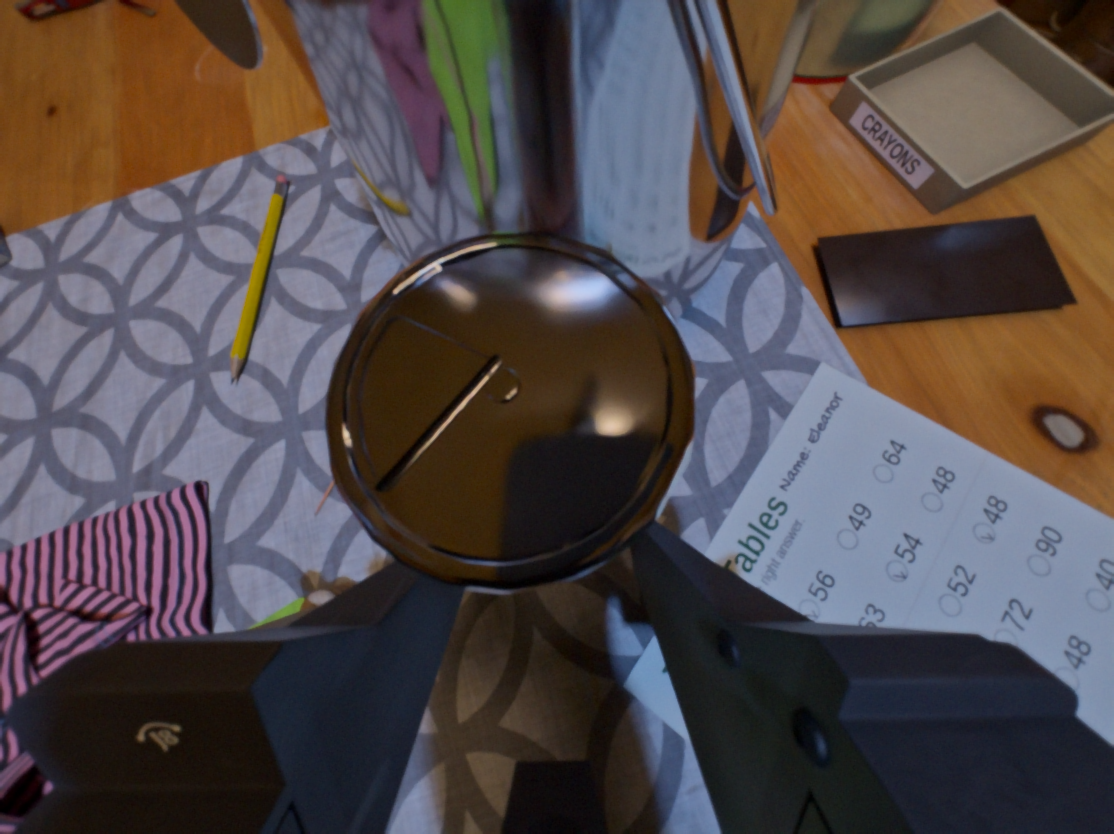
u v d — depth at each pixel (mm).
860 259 230
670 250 144
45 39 372
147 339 265
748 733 61
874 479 201
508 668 192
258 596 212
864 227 245
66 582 217
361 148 120
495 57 79
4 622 213
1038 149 225
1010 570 185
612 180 109
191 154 313
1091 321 217
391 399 51
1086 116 243
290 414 240
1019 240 225
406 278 55
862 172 256
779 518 200
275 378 248
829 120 270
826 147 264
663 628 93
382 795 70
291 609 205
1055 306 213
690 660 80
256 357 254
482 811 178
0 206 315
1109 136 248
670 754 178
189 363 257
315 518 221
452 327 53
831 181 256
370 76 90
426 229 137
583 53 79
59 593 217
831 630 52
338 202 284
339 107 109
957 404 211
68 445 247
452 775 182
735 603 71
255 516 224
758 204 256
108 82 346
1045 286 216
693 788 173
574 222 120
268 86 327
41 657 200
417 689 82
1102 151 245
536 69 81
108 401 254
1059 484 196
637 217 123
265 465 233
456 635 198
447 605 96
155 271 281
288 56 336
